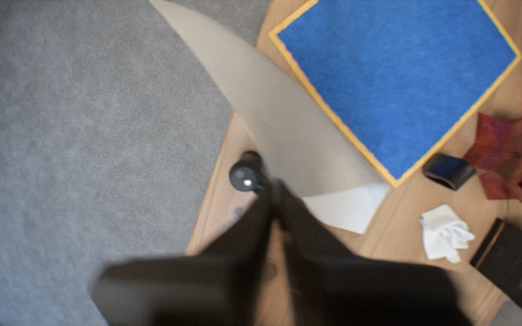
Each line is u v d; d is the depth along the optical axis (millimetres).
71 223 1407
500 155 290
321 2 305
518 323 348
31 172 1359
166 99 1259
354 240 366
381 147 338
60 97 1274
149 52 1219
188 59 1220
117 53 1224
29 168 1355
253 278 78
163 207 1365
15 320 1593
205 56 156
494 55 309
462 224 336
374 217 359
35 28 1207
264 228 90
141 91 1256
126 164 1328
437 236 358
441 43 310
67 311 1534
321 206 328
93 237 1417
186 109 1265
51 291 1510
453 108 325
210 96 1249
